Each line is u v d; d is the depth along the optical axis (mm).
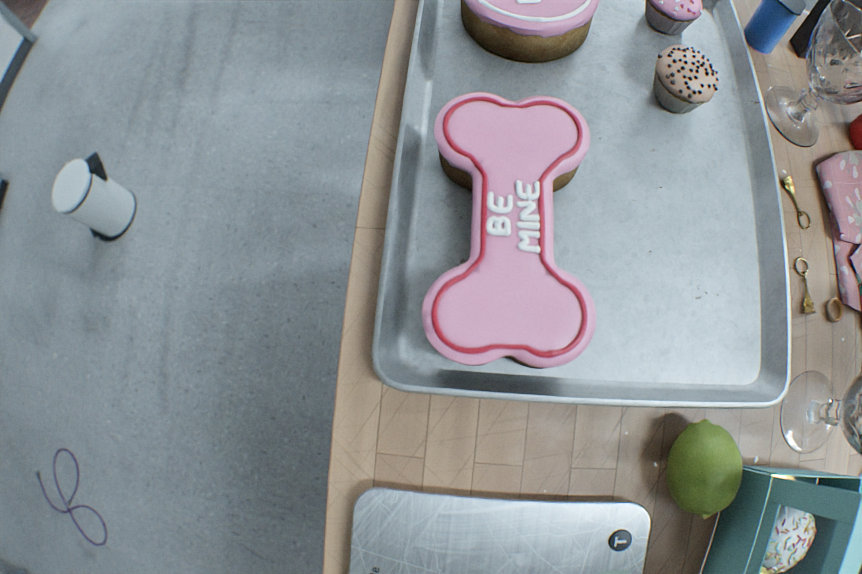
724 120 399
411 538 336
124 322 1371
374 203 403
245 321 1345
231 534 1233
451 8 437
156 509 1256
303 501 1243
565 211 391
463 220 394
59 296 1409
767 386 344
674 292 373
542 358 322
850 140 390
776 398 329
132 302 1381
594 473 353
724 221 381
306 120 1452
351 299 390
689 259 377
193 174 1447
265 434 1283
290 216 1394
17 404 1347
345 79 1473
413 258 391
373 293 389
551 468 356
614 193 391
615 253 382
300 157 1428
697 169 391
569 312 326
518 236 338
